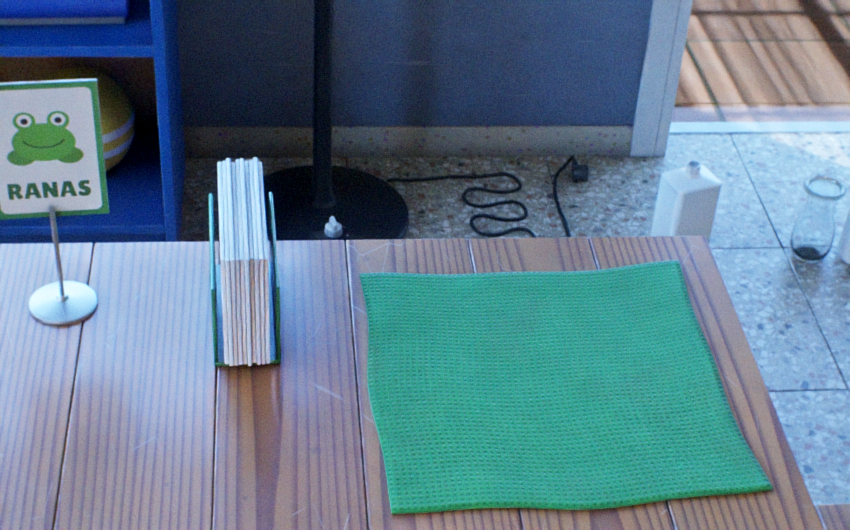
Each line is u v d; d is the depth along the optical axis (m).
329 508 1.231
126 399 1.323
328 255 1.506
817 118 3.223
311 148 2.984
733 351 1.418
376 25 2.836
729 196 2.964
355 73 2.896
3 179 1.331
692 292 1.488
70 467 1.253
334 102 2.932
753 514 1.250
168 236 2.653
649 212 2.905
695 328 1.438
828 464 2.372
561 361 1.391
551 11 2.851
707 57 3.415
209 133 2.941
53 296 1.420
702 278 1.507
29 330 1.390
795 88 3.321
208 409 1.318
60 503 1.220
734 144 3.122
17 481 1.237
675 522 1.239
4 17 2.437
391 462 1.273
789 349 2.595
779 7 3.630
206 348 1.383
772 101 3.271
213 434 1.294
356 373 1.368
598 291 1.478
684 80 3.325
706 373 1.386
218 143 2.957
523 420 1.325
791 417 2.455
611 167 3.025
